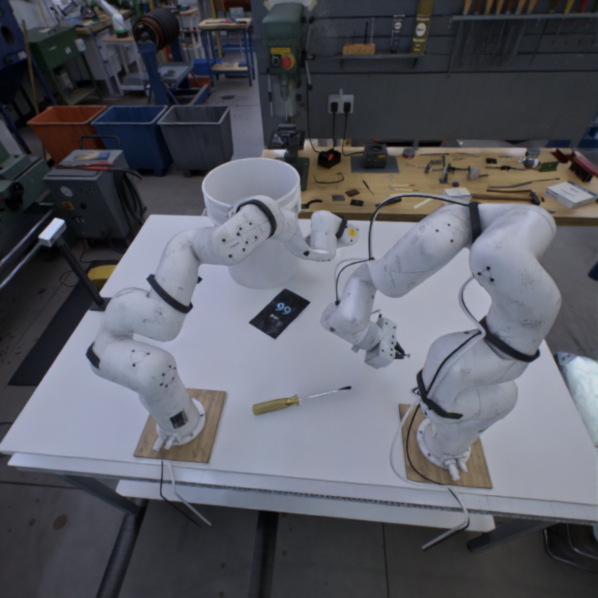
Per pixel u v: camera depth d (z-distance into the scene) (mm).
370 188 1759
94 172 2395
